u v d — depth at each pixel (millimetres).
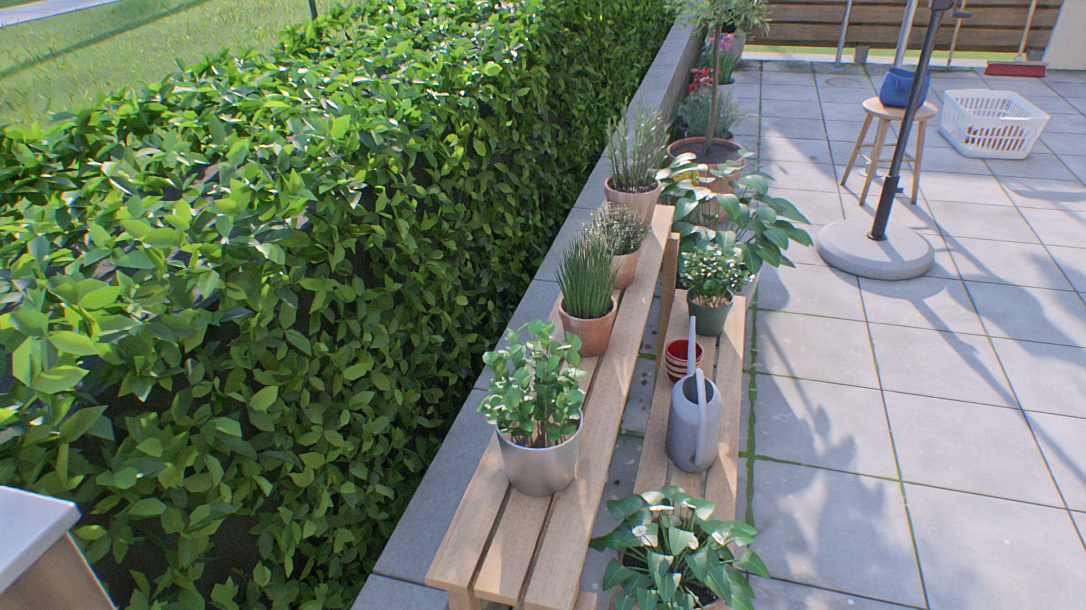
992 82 5048
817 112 4576
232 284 821
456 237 1620
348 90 1149
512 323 1777
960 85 5007
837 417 2095
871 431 2040
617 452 1997
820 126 4339
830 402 2153
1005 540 1706
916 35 5448
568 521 978
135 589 760
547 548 941
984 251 2933
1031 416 2075
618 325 1388
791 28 5660
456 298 1584
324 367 1183
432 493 1302
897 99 3146
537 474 981
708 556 998
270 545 925
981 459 1935
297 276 982
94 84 5773
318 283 1000
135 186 982
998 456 1942
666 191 2209
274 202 930
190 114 1132
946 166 3733
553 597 878
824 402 2154
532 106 2019
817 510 1800
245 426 995
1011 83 5013
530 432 940
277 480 1037
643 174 1632
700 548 1068
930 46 2453
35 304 612
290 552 1008
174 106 1328
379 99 1159
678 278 2297
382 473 1306
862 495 1838
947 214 3241
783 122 4424
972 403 2131
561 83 2305
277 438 944
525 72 1898
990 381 2217
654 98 3416
